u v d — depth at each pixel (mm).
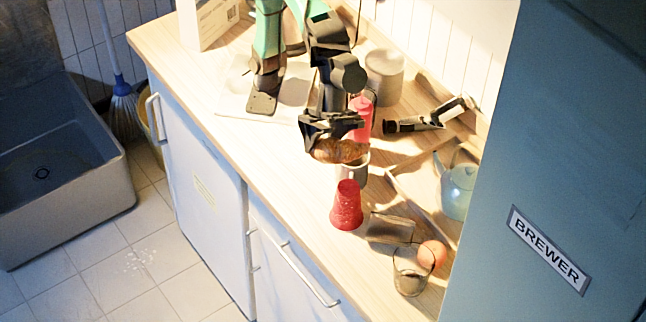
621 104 815
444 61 1990
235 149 1936
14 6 2637
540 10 852
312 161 1918
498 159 1040
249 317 2566
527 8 868
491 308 1226
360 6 2117
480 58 1865
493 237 1132
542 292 1090
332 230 1788
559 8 830
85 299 2656
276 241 1988
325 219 1808
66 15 2801
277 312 2265
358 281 1704
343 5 2236
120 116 3013
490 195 1092
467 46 1885
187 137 2230
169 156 2485
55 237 2718
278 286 2145
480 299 1242
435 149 1936
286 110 2008
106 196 2749
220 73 2106
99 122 2773
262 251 2121
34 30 2750
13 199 2857
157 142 2396
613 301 968
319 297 1807
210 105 2029
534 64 900
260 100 2014
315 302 1952
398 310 1660
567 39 838
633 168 834
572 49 839
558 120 903
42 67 2875
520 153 995
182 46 2172
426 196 1851
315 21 1611
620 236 906
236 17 2224
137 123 3061
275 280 2142
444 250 1708
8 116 2903
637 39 797
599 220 925
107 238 2820
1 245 2576
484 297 1229
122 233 2836
